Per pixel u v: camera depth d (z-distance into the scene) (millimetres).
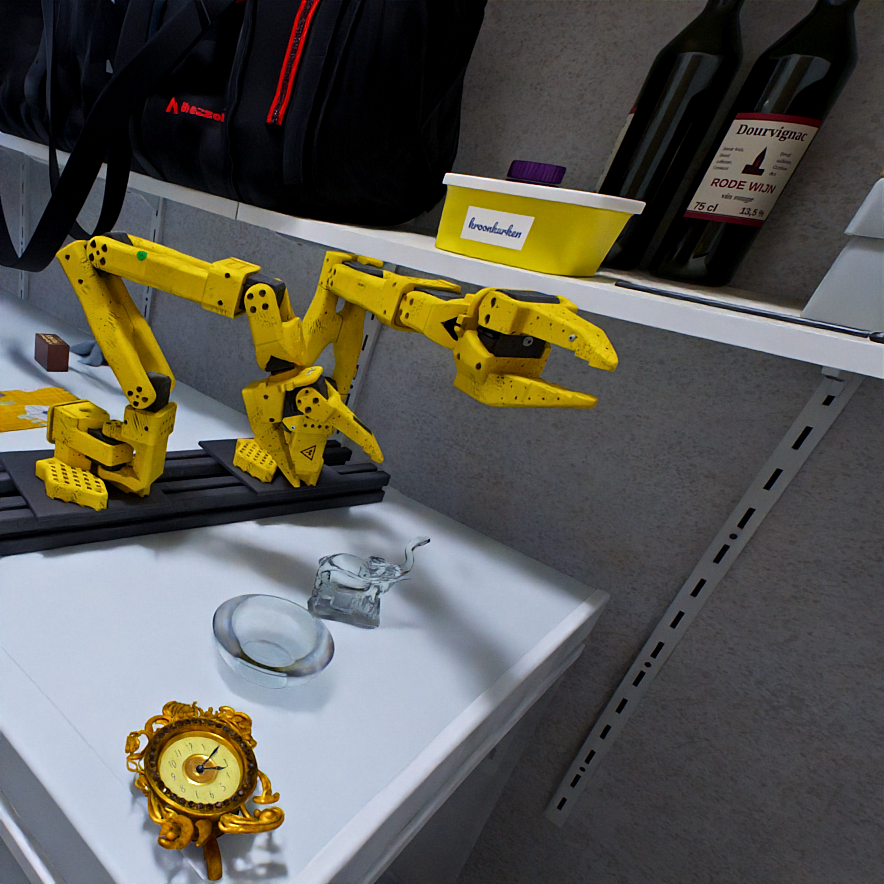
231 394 1331
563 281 561
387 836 464
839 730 802
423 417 1052
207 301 520
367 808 438
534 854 1095
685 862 945
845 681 788
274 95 691
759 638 830
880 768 787
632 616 914
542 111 866
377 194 764
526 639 646
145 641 539
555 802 1036
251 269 529
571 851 1051
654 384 841
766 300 666
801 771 835
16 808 451
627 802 977
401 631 617
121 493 657
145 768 391
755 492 791
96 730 452
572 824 1039
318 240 710
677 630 872
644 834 972
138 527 671
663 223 805
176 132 754
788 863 867
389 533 789
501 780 830
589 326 371
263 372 1260
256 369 1271
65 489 615
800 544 785
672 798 936
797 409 762
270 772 448
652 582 889
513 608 691
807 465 767
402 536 789
